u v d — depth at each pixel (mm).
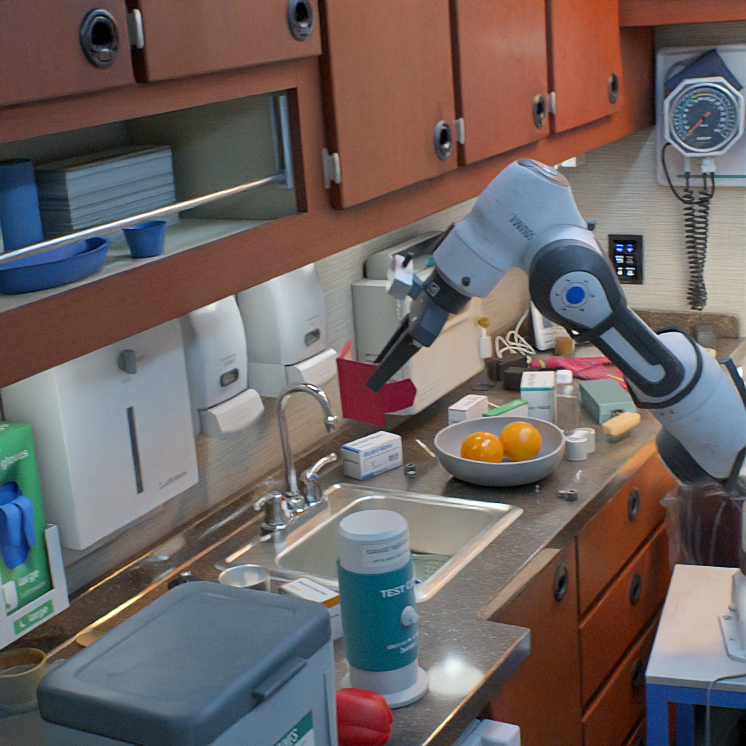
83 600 1991
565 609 2314
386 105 2031
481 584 2053
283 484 2448
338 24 1894
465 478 2422
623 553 2569
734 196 3186
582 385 2844
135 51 1541
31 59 1379
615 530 2517
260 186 1838
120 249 1796
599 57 2804
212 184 1966
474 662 1823
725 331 3268
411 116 2103
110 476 1879
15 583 1789
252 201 1941
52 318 1464
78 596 1983
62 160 1854
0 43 1340
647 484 2669
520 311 3396
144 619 1487
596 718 2502
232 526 2315
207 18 1631
